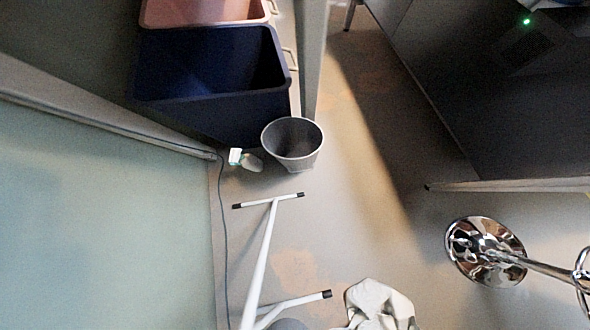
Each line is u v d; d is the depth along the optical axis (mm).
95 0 433
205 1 579
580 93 706
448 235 661
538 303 594
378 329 542
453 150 831
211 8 602
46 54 307
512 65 698
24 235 231
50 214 259
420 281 605
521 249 649
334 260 620
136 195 397
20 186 239
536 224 704
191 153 605
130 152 412
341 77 1000
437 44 798
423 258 635
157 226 428
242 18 652
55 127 292
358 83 986
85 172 315
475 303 586
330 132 842
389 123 880
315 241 642
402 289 593
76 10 380
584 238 690
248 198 695
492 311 579
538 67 685
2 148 233
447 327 557
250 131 574
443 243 659
